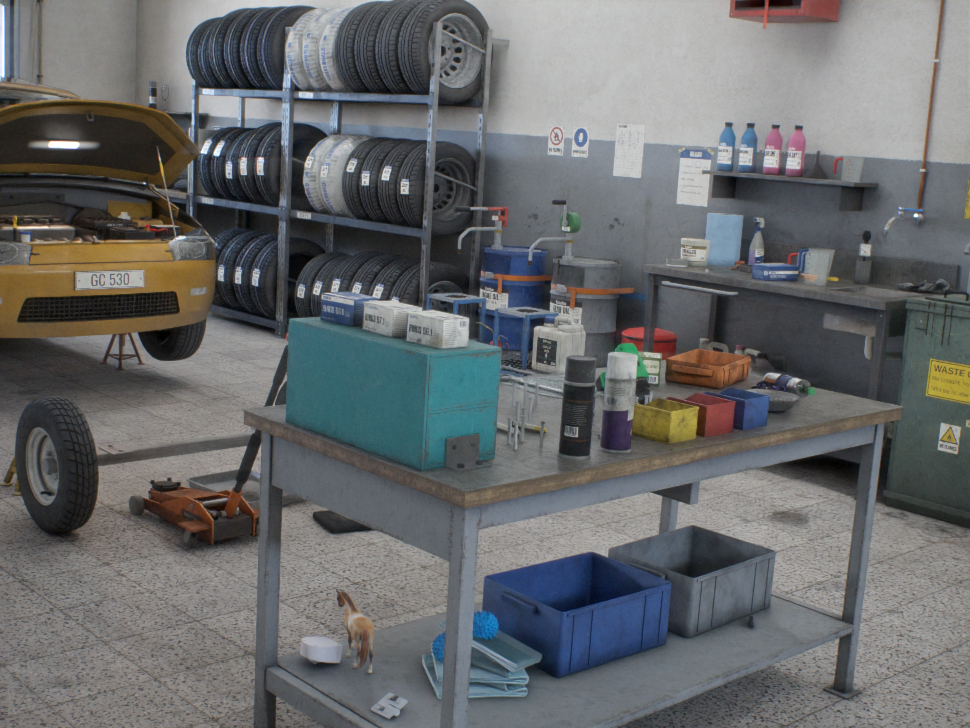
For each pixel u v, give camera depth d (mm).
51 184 6770
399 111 8747
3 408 6429
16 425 6105
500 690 3001
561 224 7219
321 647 3075
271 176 8806
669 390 3527
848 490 5850
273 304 9003
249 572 4329
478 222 7993
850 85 6205
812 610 3680
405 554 4610
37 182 6717
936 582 4648
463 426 2600
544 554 4704
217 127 10474
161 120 6561
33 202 6864
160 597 4055
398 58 7710
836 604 4362
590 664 3180
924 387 5450
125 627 3801
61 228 6545
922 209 5980
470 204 8020
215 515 4563
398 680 3050
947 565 4851
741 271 6382
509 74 7933
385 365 2601
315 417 2799
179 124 10931
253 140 8970
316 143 9026
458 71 7928
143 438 6011
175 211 7125
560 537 4914
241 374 7644
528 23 7777
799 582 4563
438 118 8456
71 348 8136
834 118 6285
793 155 6304
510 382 3491
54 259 6084
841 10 6207
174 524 4708
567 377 2690
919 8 5908
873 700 3607
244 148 9003
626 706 2983
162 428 6224
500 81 7997
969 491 5336
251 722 3254
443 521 2536
